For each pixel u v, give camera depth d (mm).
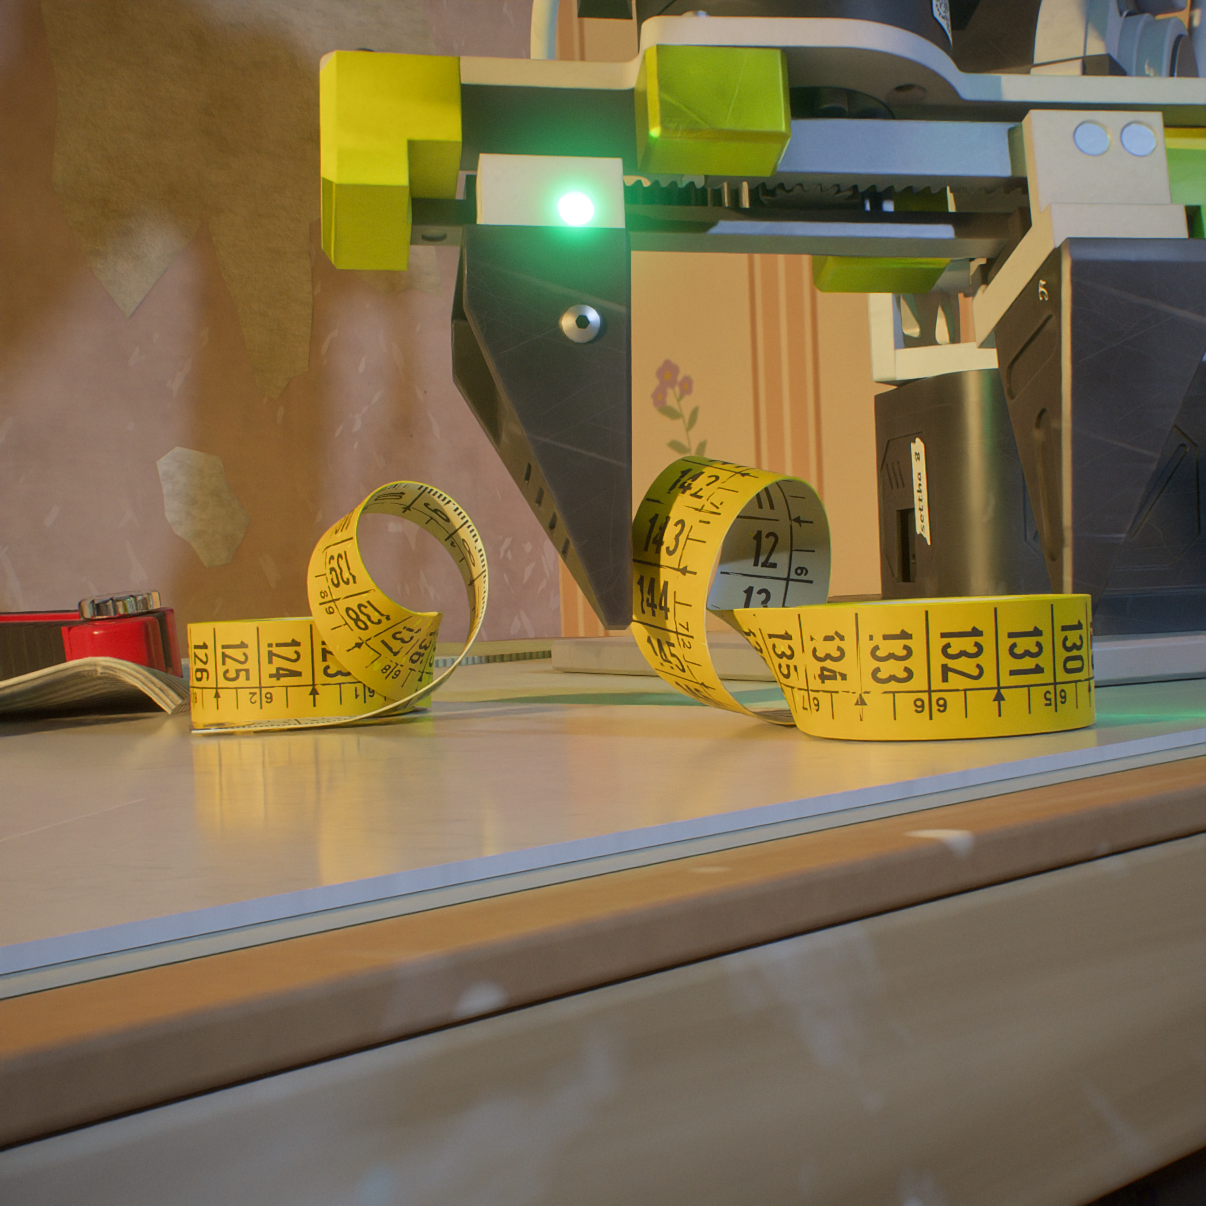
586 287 306
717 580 329
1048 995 216
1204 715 337
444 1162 152
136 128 812
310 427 873
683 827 205
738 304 899
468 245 304
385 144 311
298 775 273
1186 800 238
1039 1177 214
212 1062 136
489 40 957
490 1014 158
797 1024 184
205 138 837
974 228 342
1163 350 319
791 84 330
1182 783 242
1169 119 347
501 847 190
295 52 872
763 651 304
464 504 939
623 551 306
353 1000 145
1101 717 314
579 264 306
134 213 811
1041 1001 215
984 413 500
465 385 329
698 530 306
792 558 327
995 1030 209
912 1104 198
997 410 499
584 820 209
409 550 914
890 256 347
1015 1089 211
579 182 314
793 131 331
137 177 812
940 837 203
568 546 310
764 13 324
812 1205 185
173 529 820
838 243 341
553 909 168
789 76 327
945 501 508
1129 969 229
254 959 152
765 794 226
